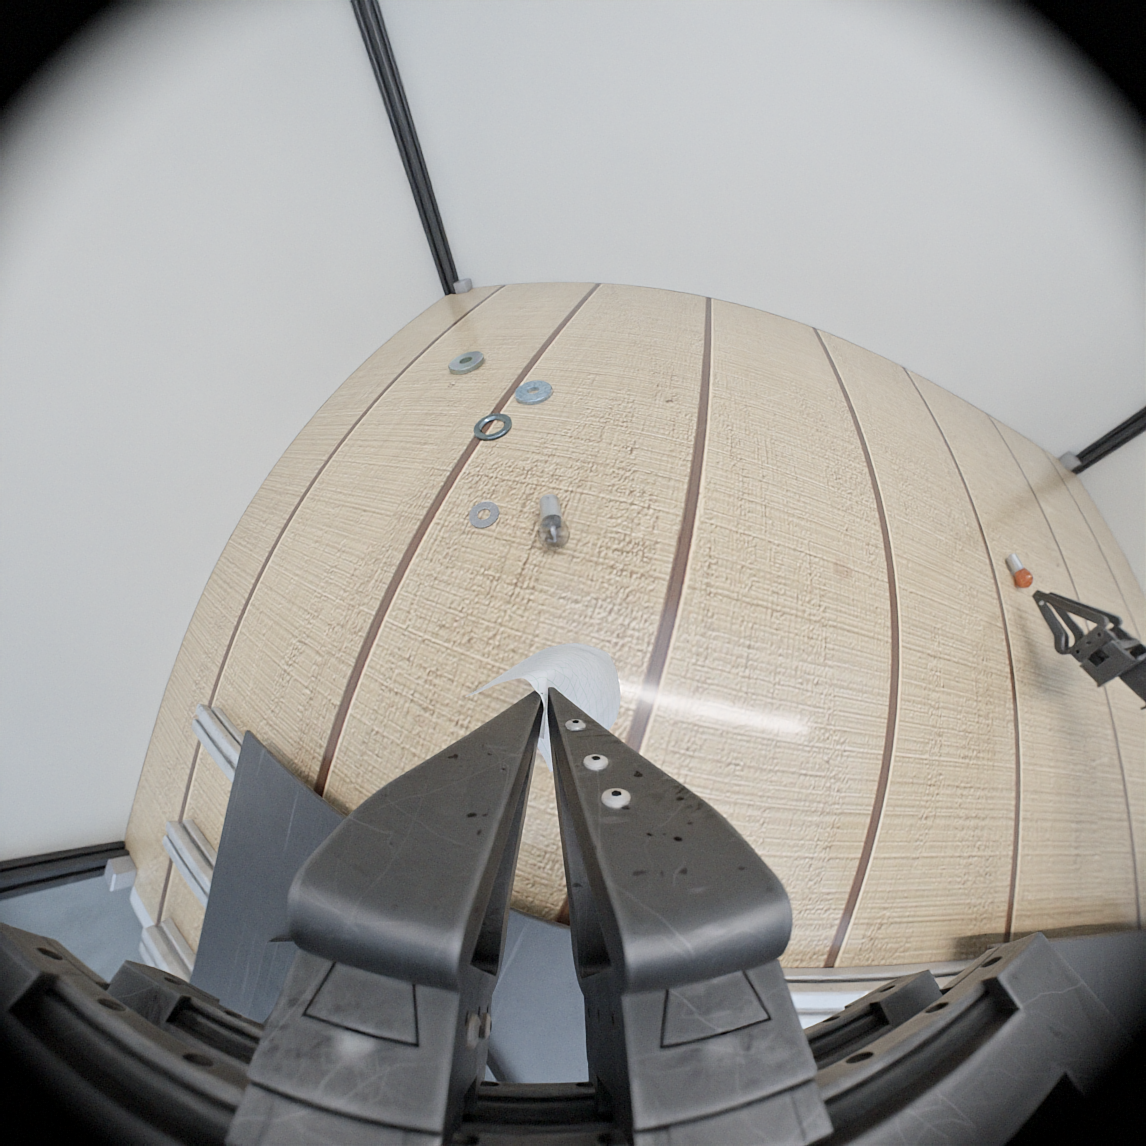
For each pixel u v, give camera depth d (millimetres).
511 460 301
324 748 205
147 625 210
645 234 381
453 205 374
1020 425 283
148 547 203
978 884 91
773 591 228
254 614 263
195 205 108
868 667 193
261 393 301
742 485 269
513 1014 93
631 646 224
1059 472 246
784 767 176
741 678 206
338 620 251
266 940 103
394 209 326
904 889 111
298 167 166
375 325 439
